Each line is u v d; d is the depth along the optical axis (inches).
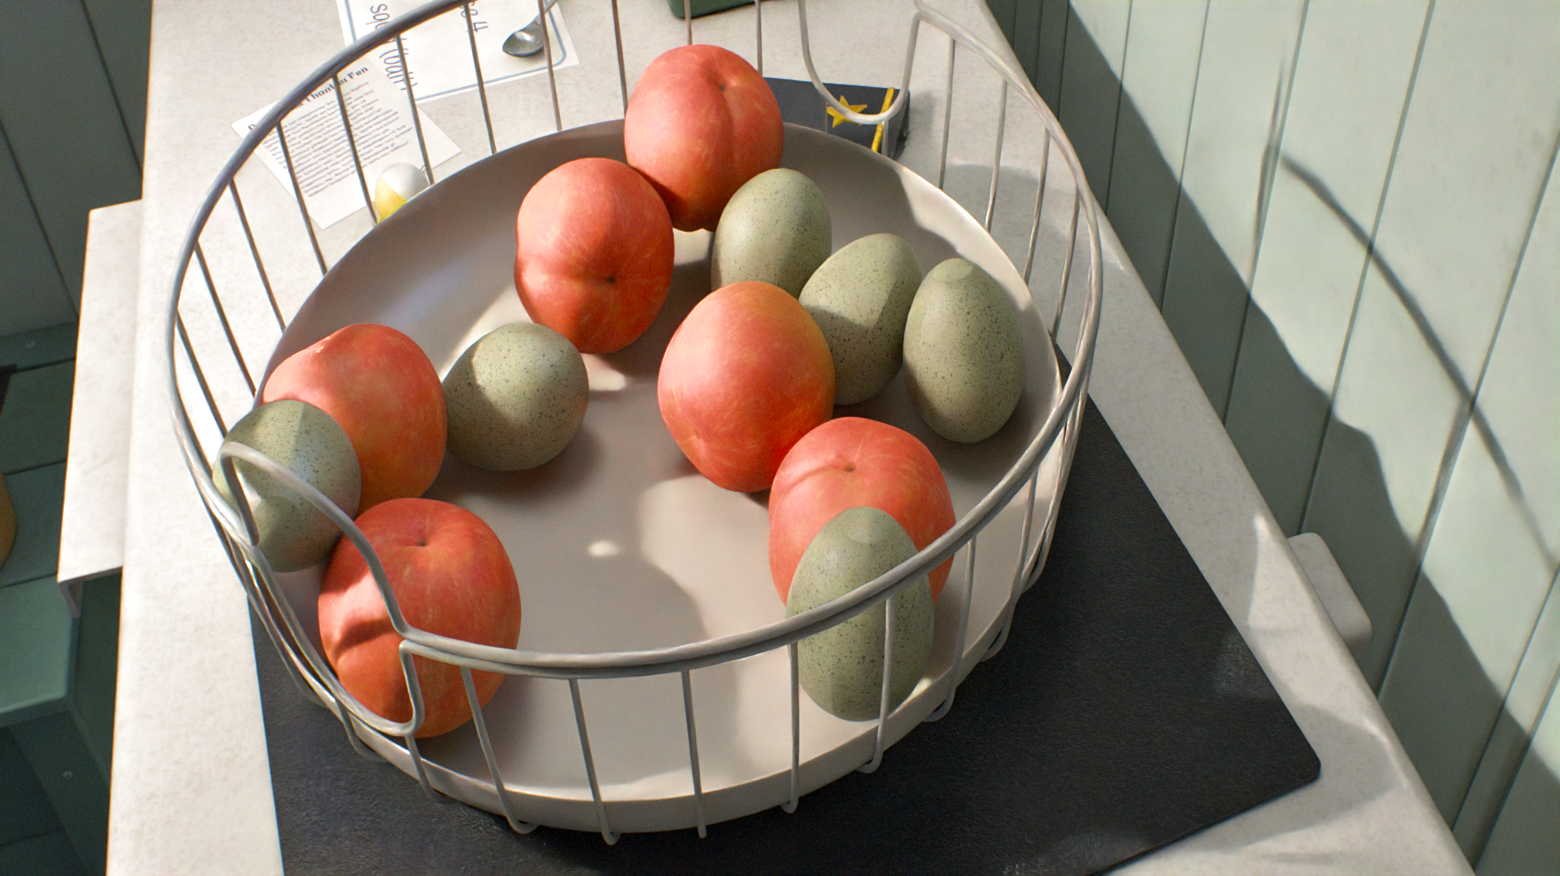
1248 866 24.51
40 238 54.64
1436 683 31.12
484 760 25.64
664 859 24.66
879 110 36.39
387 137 36.87
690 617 27.43
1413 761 32.51
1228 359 37.83
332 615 24.54
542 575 28.09
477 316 32.46
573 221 29.28
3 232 54.11
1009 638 27.21
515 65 38.63
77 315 56.92
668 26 39.59
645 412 30.61
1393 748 25.87
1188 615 27.44
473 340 32.01
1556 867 28.26
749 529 28.67
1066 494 29.27
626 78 38.21
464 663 20.75
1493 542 28.41
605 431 30.31
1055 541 28.56
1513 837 29.43
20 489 51.70
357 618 23.99
